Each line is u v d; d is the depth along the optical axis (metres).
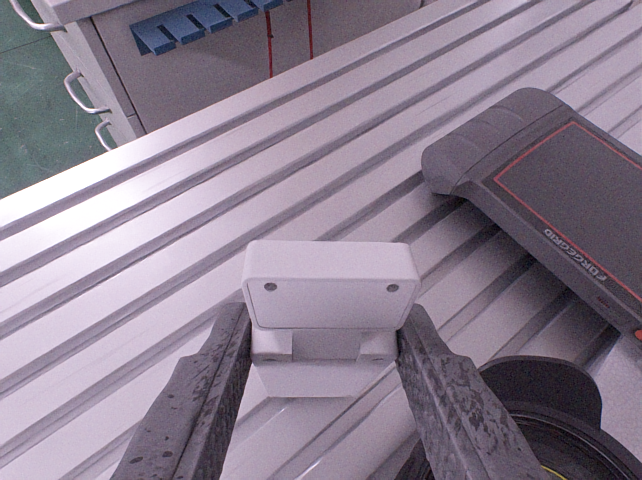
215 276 0.254
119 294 0.244
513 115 0.290
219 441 0.084
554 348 0.246
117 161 0.292
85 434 0.208
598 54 0.392
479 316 0.253
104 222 0.269
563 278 0.243
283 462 0.207
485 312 0.255
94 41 0.546
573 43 0.416
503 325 0.251
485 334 0.248
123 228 0.266
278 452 0.209
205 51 0.667
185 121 0.315
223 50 0.689
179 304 0.244
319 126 0.322
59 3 0.482
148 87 0.646
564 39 0.399
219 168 0.303
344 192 0.292
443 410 0.082
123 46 0.574
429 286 0.274
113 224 0.275
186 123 0.314
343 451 0.212
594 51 0.392
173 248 0.262
